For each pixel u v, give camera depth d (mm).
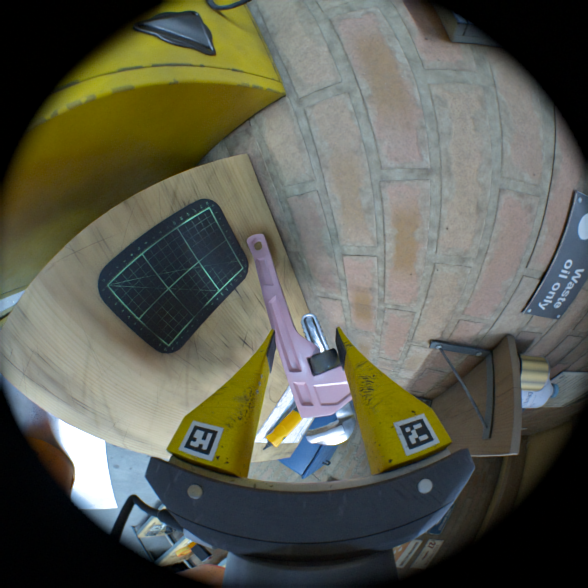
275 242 297
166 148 135
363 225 217
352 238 241
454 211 134
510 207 81
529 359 96
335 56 74
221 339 228
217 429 56
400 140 120
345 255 270
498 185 80
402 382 460
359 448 937
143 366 133
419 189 145
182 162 217
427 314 248
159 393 146
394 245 211
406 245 200
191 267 179
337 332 153
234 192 211
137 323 128
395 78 71
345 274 297
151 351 143
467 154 86
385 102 97
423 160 121
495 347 180
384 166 150
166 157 159
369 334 380
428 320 254
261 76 92
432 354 302
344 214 221
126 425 97
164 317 155
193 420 58
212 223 192
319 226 258
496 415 100
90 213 120
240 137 204
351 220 222
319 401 128
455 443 164
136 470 382
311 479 813
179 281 168
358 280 289
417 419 52
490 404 126
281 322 170
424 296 232
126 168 110
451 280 186
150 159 133
